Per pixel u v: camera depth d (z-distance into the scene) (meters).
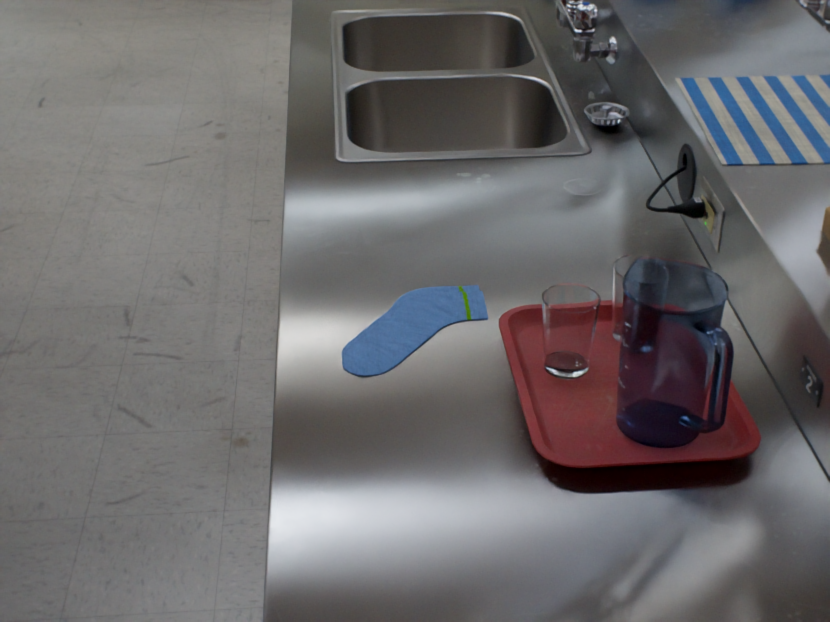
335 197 2.066
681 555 1.326
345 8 2.916
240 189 4.195
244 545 2.690
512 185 2.101
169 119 4.713
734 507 1.392
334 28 2.786
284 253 1.902
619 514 1.382
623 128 2.303
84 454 2.966
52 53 5.329
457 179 2.123
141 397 3.164
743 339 1.686
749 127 1.925
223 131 4.615
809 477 1.436
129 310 3.528
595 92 2.456
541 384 1.592
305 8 2.918
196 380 3.227
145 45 5.415
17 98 4.895
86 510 2.793
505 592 1.280
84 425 3.064
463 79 2.537
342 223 1.986
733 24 2.343
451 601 1.269
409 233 1.955
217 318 3.488
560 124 2.359
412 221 1.991
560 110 2.379
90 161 4.391
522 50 2.789
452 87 2.544
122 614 2.520
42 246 3.856
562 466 1.455
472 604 1.266
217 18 5.724
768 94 2.039
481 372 1.622
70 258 3.790
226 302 3.562
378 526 1.367
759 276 1.641
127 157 4.419
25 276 3.697
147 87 4.994
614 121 2.310
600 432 1.505
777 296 1.577
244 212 4.048
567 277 1.833
